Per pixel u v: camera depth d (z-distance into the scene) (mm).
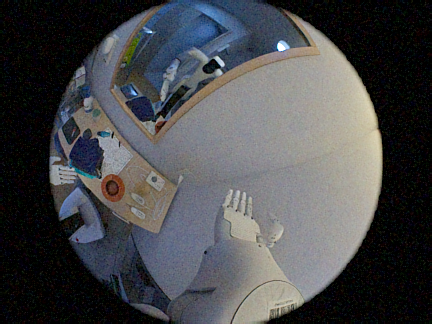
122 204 303
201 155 361
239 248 57
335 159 152
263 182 323
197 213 405
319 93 95
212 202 404
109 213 566
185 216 432
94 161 199
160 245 355
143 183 415
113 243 401
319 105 116
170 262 248
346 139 108
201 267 56
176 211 502
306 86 104
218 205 374
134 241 509
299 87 116
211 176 450
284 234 162
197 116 248
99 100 193
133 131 343
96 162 212
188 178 510
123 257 387
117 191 290
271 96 162
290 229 161
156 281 150
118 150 346
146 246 393
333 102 81
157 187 475
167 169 511
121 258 351
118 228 584
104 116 258
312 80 83
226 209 146
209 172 429
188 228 365
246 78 149
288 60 80
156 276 180
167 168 502
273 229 114
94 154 201
